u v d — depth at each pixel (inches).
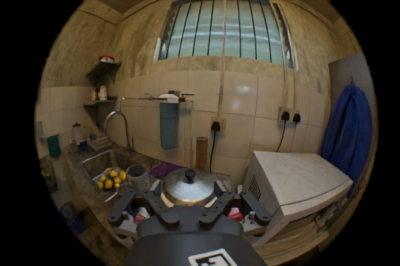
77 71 15.33
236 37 20.87
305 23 11.60
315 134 17.86
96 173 17.81
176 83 23.03
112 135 29.61
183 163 26.09
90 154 18.37
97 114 32.28
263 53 20.43
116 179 18.99
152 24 21.53
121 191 10.21
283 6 12.07
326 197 3.67
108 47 26.84
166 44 25.02
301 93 17.55
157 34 21.92
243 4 17.97
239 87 20.60
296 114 17.18
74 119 18.75
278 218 4.94
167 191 10.49
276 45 19.00
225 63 20.45
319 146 17.80
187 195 10.20
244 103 20.94
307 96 17.20
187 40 23.70
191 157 25.30
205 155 20.53
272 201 7.10
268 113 20.20
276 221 4.95
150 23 21.56
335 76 11.01
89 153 18.53
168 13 20.82
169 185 11.42
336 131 10.96
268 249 5.13
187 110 23.54
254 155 16.53
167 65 22.94
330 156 12.77
